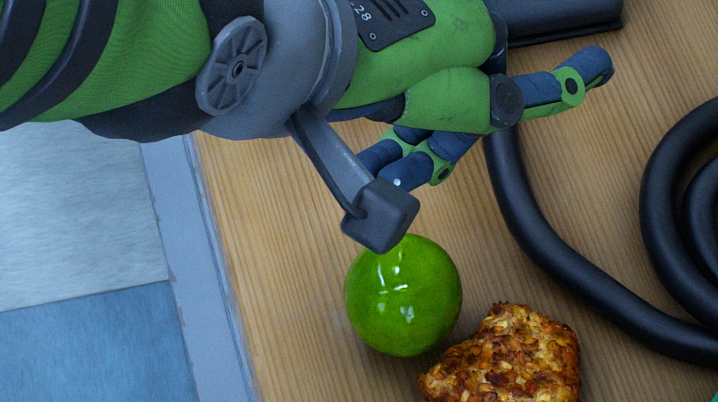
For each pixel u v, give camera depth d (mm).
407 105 769
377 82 749
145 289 2030
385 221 665
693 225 1009
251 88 657
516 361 957
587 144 1058
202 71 626
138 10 581
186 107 634
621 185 1043
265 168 1045
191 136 1087
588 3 1085
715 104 1052
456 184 1042
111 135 650
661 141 1038
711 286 969
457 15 782
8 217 2077
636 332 977
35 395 1956
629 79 1084
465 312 997
